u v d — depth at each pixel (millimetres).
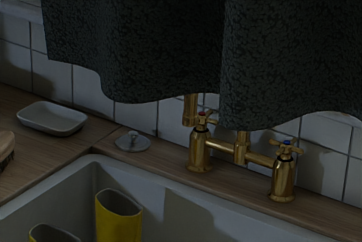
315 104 561
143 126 2141
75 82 2171
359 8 533
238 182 2027
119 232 1905
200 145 2012
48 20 631
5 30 2193
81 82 2163
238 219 1960
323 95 560
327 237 1918
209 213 1986
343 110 564
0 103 2190
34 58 2192
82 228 2099
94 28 615
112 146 2091
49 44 639
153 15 560
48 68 2187
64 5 620
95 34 616
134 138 2097
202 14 572
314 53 544
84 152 2074
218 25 574
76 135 2112
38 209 1945
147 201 2043
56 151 2051
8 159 1996
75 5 617
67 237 1828
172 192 2004
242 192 1998
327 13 536
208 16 573
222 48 579
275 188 1973
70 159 2038
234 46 523
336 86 559
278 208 1964
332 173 1984
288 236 1925
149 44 568
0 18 2185
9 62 2229
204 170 2039
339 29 542
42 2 626
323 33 541
